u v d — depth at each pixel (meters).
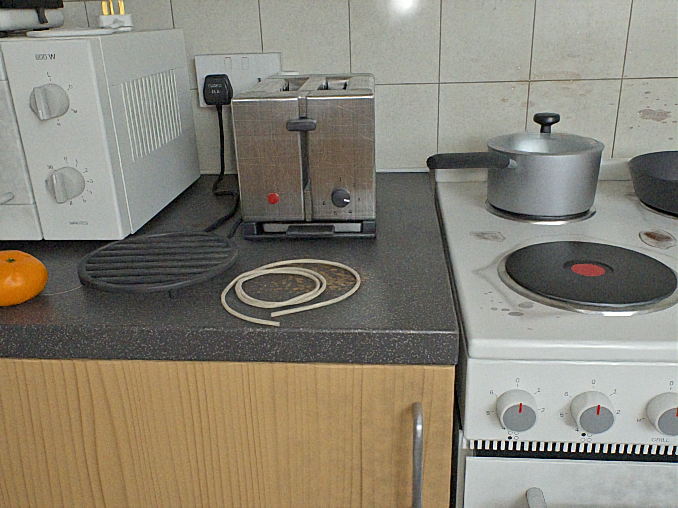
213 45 1.070
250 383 0.611
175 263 0.696
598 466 0.610
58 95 0.700
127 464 0.663
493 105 1.068
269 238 0.789
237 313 0.604
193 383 0.617
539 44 1.025
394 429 0.617
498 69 1.045
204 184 1.083
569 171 0.839
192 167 1.044
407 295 0.638
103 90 0.728
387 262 0.723
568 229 0.842
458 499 0.695
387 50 1.049
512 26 1.018
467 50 1.038
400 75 1.062
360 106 0.721
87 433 0.652
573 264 0.712
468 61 1.044
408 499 0.648
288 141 0.741
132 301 0.647
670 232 0.819
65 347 0.609
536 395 0.591
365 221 0.774
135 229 0.817
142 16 1.062
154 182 0.881
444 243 0.876
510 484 0.627
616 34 1.010
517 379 0.586
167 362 0.612
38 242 0.828
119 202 0.770
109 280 0.658
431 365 0.590
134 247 0.753
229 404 0.622
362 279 0.678
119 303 0.643
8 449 0.669
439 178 1.083
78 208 0.770
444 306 0.612
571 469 0.614
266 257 0.750
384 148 1.112
